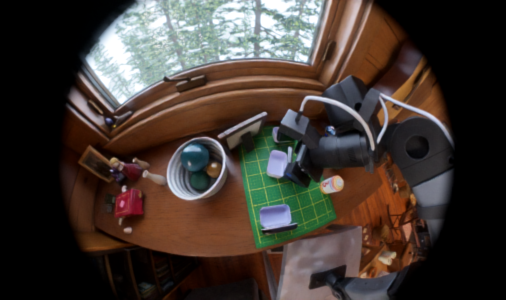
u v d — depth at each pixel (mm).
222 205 283
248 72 285
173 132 361
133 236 176
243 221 264
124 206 178
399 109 206
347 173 335
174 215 252
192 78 238
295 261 241
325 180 295
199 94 262
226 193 301
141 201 242
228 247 224
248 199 292
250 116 406
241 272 722
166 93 253
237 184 315
